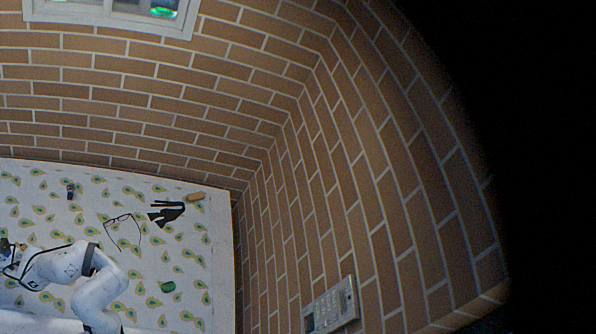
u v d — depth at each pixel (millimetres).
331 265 1062
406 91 613
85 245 1123
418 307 639
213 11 1031
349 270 957
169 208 1844
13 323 1652
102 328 1070
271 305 1492
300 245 1284
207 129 1586
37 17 1195
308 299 1196
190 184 1900
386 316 764
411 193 663
